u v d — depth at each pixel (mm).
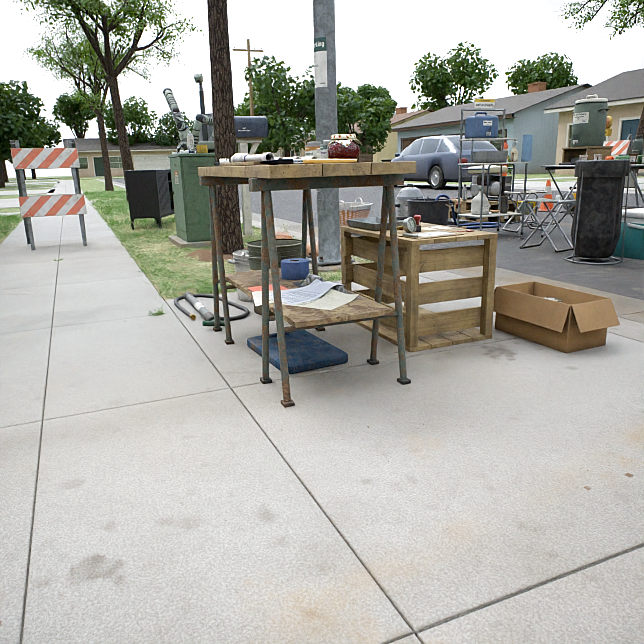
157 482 1442
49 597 1063
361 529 1235
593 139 5473
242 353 2418
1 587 1092
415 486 1393
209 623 992
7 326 2944
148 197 7334
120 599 1053
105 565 1145
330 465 1501
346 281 2860
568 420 1720
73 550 1193
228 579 1097
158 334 2729
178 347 2523
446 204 6361
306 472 1470
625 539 1180
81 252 5534
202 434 1695
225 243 5155
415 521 1258
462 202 7496
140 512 1318
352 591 1057
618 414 1751
